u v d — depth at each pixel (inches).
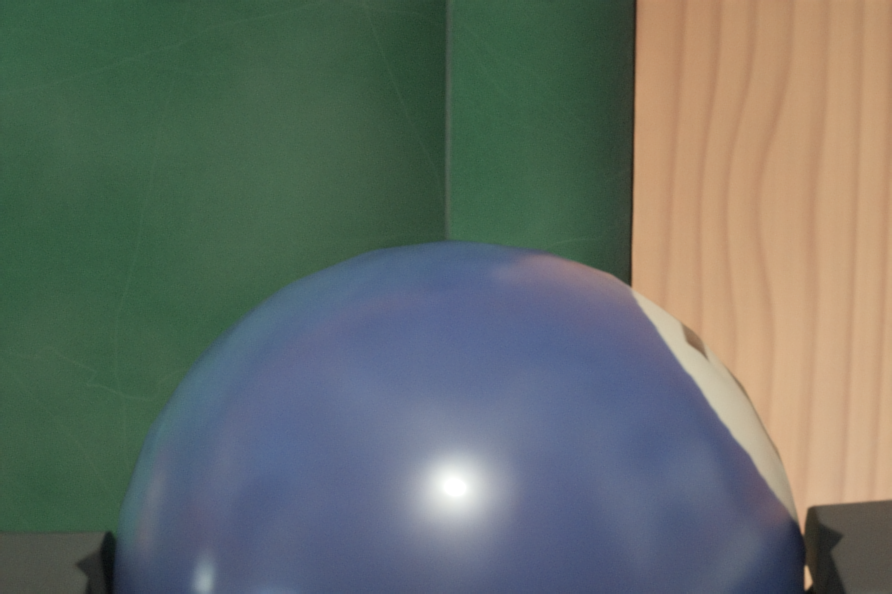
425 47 16.59
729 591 4.95
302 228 16.86
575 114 14.98
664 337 5.31
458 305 5.11
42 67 16.64
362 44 16.59
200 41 16.60
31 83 16.67
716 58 14.76
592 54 14.89
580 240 15.14
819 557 5.53
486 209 15.22
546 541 4.70
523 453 4.78
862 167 14.88
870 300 15.05
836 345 15.11
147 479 5.29
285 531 4.79
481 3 14.98
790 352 15.12
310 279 5.50
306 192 16.81
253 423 5.00
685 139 14.86
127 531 5.30
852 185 14.90
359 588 4.68
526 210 15.15
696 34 14.73
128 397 17.12
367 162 16.76
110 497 17.27
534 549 4.69
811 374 15.15
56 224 16.87
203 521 4.95
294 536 4.78
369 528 4.72
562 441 4.82
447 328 5.03
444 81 16.64
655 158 14.89
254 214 16.84
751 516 5.10
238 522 4.88
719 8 14.69
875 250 14.99
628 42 14.84
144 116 16.71
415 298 5.16
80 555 5.49
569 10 14.86
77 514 17.30
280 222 16.85
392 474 4.75
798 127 14.84
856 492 15.30
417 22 16.56
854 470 15.27
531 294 5.20
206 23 16.57
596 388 4.95
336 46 16.60
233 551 4.87
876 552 5.30
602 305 5.28
